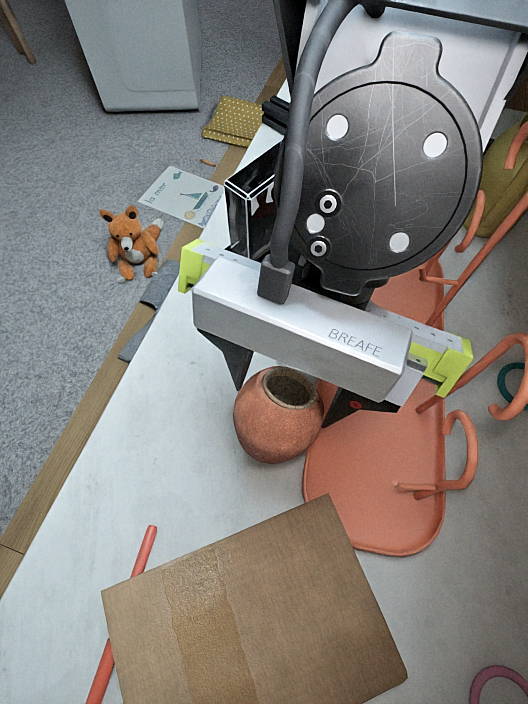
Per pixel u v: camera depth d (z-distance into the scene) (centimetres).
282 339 15.2
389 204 11.8
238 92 161.9
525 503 35.2
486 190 44.7
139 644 29.6
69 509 35.0
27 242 126.2
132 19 123.9
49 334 111.1
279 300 14.9
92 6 120.8
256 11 191.2
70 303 115.8
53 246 125.5
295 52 13.7
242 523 34.5
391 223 12.1
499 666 29.7
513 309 44.3
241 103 151.9
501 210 42.5
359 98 10.5
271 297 15.0
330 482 35.7
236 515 34.8
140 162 143.0
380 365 14.0
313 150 11.5
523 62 11.7
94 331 111.5
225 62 171.6
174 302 44.8
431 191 11.3
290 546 32.7
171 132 150.5
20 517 89.8
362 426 38.0
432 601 31.9
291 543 32.8
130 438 37.9
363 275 13.2
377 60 9.9
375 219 12.1
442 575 32.7
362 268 13.1
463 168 10.8
